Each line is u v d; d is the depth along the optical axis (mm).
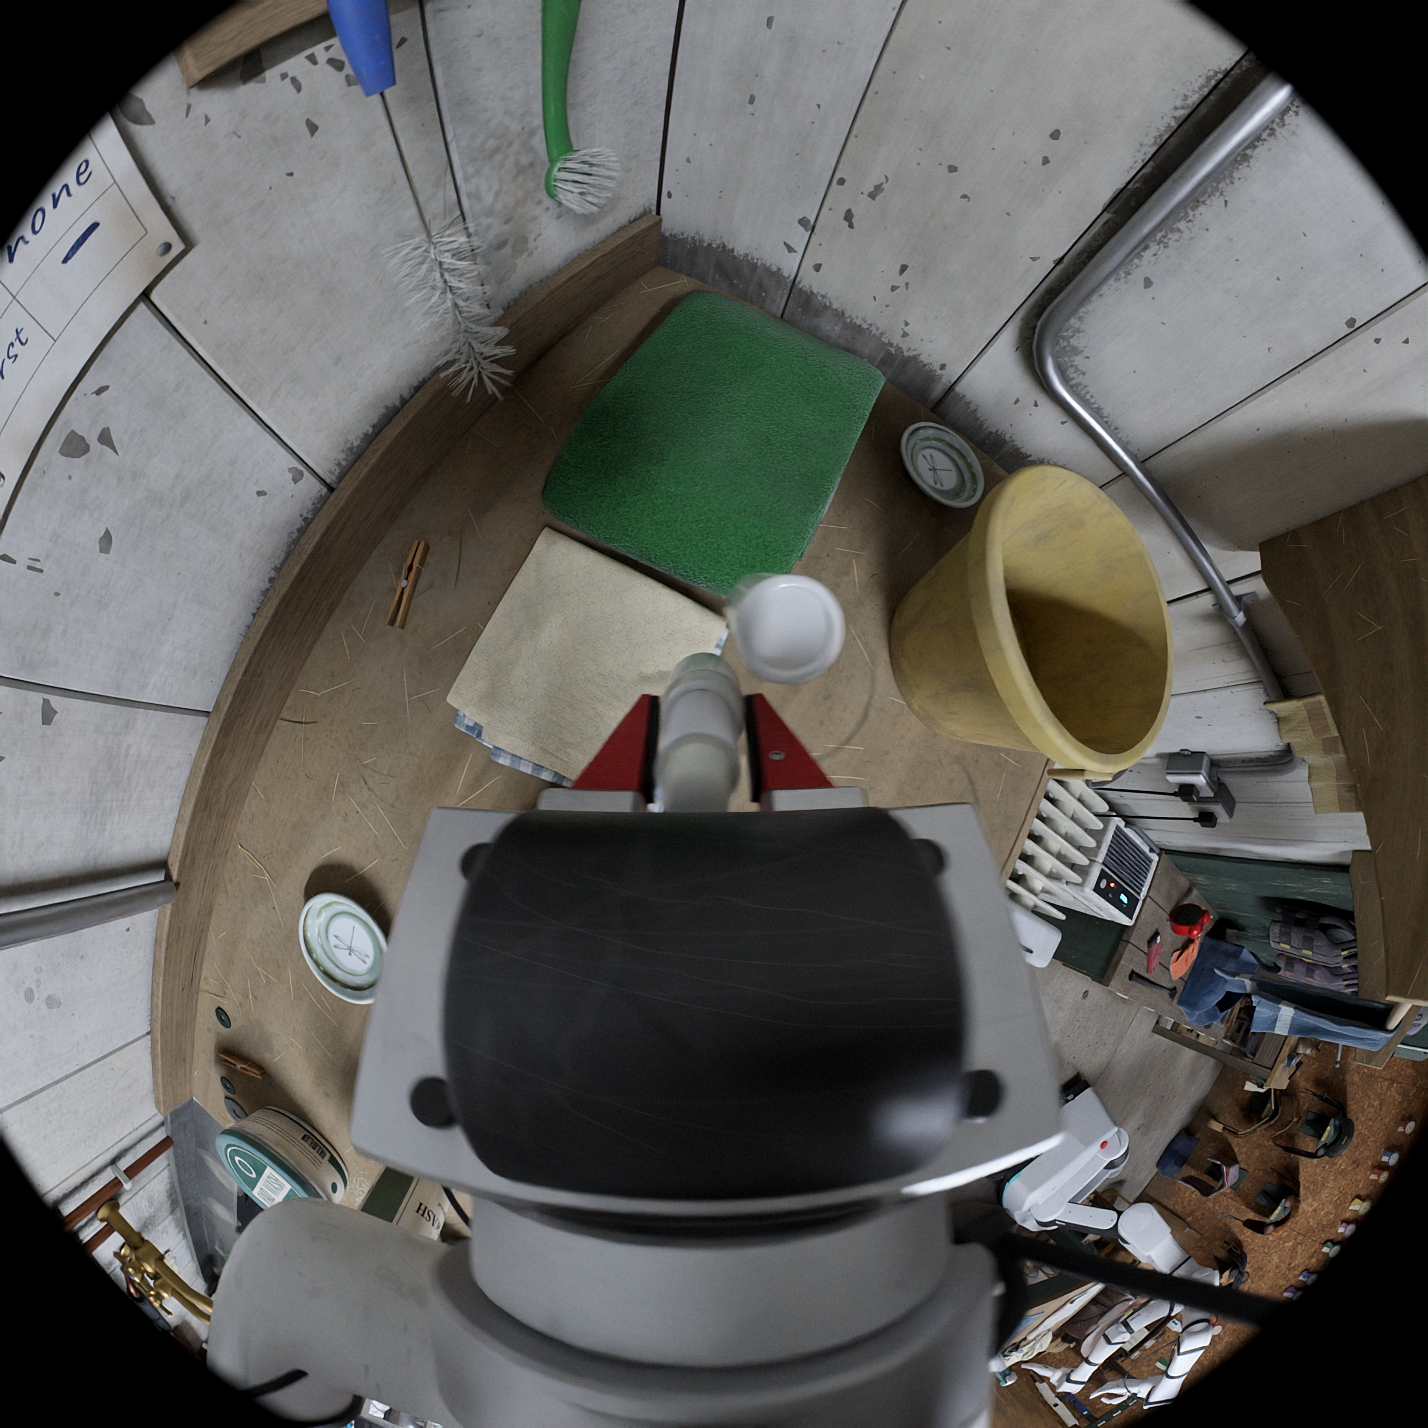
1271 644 314
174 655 182
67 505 64
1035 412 358
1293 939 486
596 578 341
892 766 369
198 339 96
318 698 310
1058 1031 1313
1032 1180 910
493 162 166
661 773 81
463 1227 251
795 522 324
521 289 299
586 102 163
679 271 423
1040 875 700
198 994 240
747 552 326
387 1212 171
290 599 261
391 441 275
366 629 323
